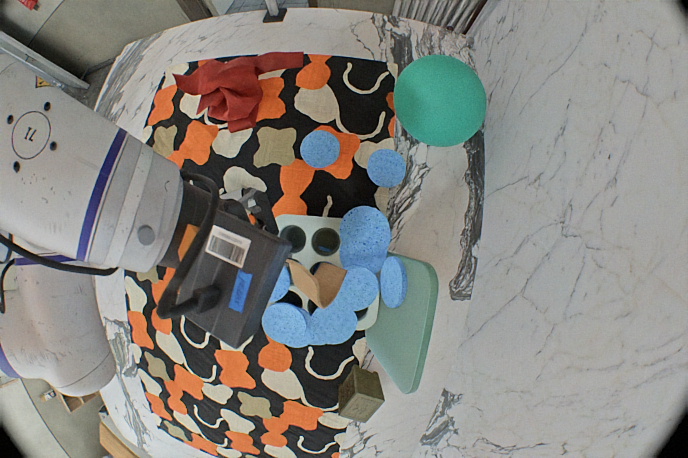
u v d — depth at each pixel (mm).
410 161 463
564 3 135
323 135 456
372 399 335
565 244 216
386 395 434
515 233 337
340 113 468
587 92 160
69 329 85
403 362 277
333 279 360
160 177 120
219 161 463
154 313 443
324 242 450
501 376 268
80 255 77
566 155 221
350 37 481
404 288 304
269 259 108
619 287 112
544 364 190
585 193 186
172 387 429
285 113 468
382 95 470
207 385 432
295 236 451
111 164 85
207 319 103
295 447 420
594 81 141
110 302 443
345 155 463
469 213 457
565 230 220
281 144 464
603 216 153
